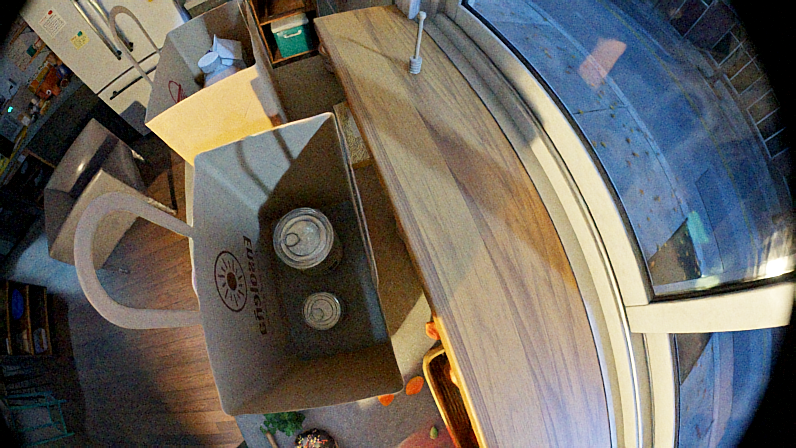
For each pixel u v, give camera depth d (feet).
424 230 0.973
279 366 1.206
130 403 3.594
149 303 4.364
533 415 0.762
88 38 2.082
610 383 0.772
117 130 4.733
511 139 1.102
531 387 0.798
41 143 2.993
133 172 3.875
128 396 3.644
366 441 1.357
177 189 5.138
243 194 1.318
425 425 1.392
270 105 1.215
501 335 0.863
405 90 1.171
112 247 3.660
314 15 5.269
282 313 1.513
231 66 1.422
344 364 1.204
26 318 2.764
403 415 1.415
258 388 0.909
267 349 1.140
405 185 1.024
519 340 0.855
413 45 1.286
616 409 0.727
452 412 1.400
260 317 1.187
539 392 0.790
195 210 0.840
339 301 1.436
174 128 1.009
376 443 1.353
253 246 1.353
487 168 1.053
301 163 1.212
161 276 4.551
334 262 1.542
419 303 1.627
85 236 0.330
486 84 1.204
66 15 1.310
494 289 0.912
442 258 0.944
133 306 4.315
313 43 5.976
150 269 4.583
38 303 3.545
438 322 0.900
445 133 1.099
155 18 2.792
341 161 1.298
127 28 2.563
